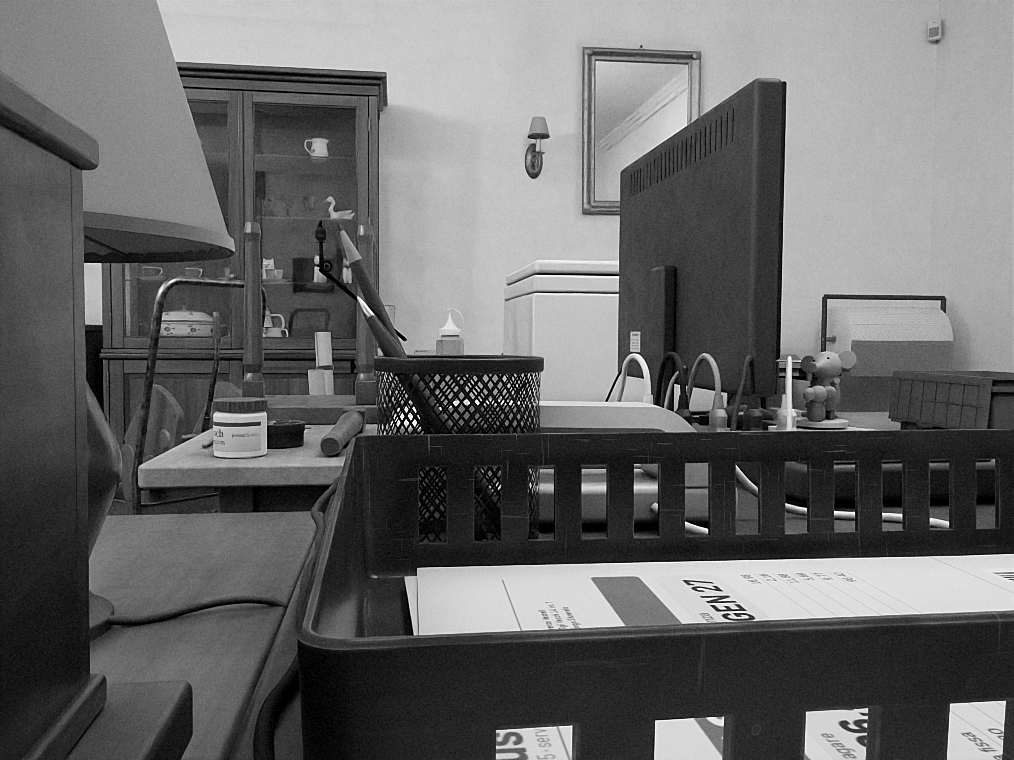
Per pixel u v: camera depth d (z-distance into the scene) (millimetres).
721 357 971
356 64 4009
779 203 897
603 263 1571
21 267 236
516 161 4127
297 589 371
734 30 4236
